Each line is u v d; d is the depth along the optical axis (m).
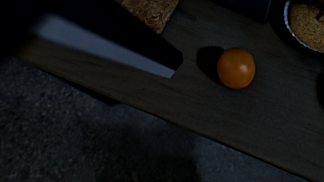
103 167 0.850
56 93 0.974
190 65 0.208
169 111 0.190
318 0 0.221
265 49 0.216
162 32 0.224
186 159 0.865
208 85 0.200
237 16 0.233
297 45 0.219
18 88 0.982
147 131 0.908
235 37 0.222
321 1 0.220
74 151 0.873
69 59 0.210
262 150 0.177
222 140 0.180
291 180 0.837
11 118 0.926
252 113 0.190
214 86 0.200
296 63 0.210
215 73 0.205
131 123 0.921
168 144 0.888
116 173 0.841
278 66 0.209
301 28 0.209
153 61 0.059
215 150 0.880
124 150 0.876
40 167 0.848
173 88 0.198
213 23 0.229
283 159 0.174
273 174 0.845
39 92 0.975
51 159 0.860
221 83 0.201
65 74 0.204
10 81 0.995
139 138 0.896
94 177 0.835
